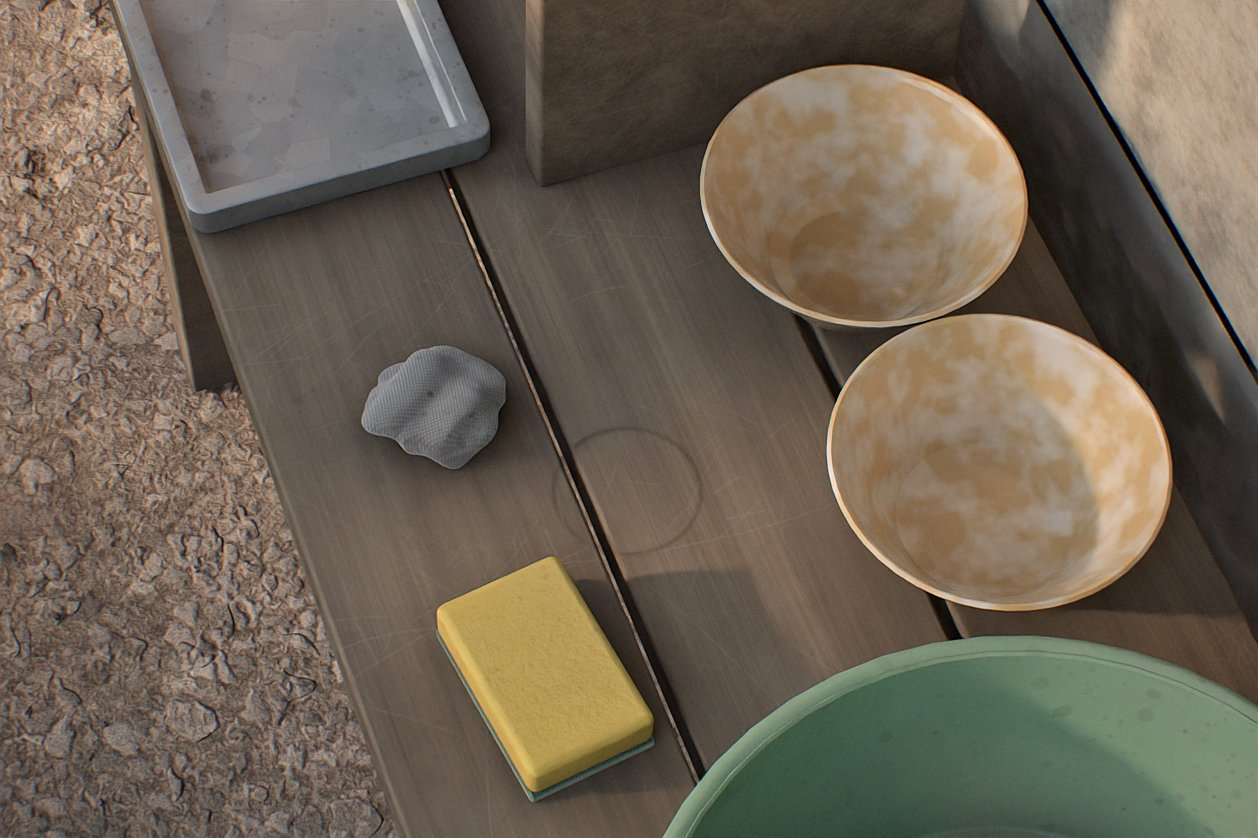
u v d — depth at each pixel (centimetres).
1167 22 140.1
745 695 135.4
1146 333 152.7
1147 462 135.9
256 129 152.4
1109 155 150.8
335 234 149.3
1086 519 138.6
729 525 140.4
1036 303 148.2
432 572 138.5
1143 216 148.8
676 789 132.6
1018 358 139.7
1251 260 138.7
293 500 140.4
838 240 148.9
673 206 150.9
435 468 141.7
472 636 133.2
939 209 148.2
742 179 146.2
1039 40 155.5
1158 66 142.6
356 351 145.3
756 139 146.8
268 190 148.0
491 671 132.3
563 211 150.5
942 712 124.6
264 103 153.4
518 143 152.9
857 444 137.0
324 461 141.7
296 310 146.6
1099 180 153.0
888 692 122.7
